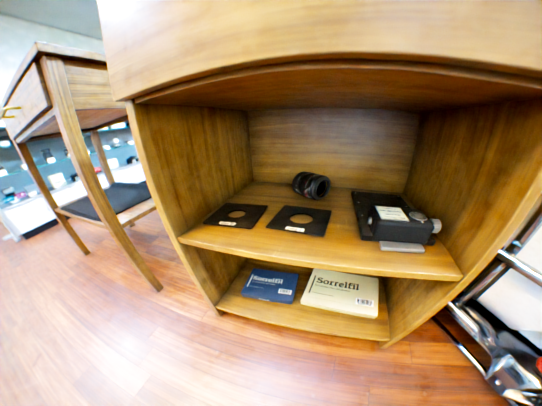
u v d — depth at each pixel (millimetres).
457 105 184
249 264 593
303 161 496
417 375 264
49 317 378
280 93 229
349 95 229
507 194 129
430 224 227
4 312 348
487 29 53
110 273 610
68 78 217
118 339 364
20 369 219
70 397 202
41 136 452
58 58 184
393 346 345
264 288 472
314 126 434
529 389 144
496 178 144
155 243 817
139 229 943
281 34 94
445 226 244
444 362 274
